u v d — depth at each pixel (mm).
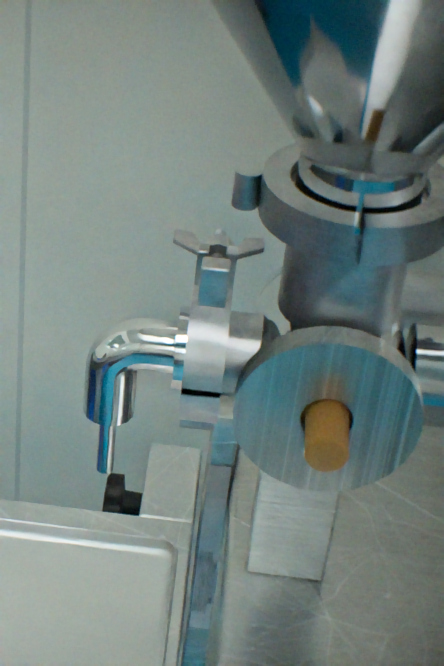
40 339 1133
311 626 706
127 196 1045
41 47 987
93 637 741
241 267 1065
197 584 854
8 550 792
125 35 972
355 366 577
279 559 726
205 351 602
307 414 592
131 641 739
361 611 715
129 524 816
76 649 734
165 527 815
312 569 727
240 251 621
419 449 823
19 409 1177
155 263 1075
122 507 857
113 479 860
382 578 735
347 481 612
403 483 798
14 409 1179
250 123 996
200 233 1054
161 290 1088
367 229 543
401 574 738
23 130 1026
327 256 554
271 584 729
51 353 1140
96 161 1032
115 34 973
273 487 699
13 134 1030
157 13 959
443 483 799
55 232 1073
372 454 602
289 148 594
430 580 735
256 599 720
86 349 1132
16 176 1050
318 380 584
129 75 989
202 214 1044
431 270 1041
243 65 971
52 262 1089
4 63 998
